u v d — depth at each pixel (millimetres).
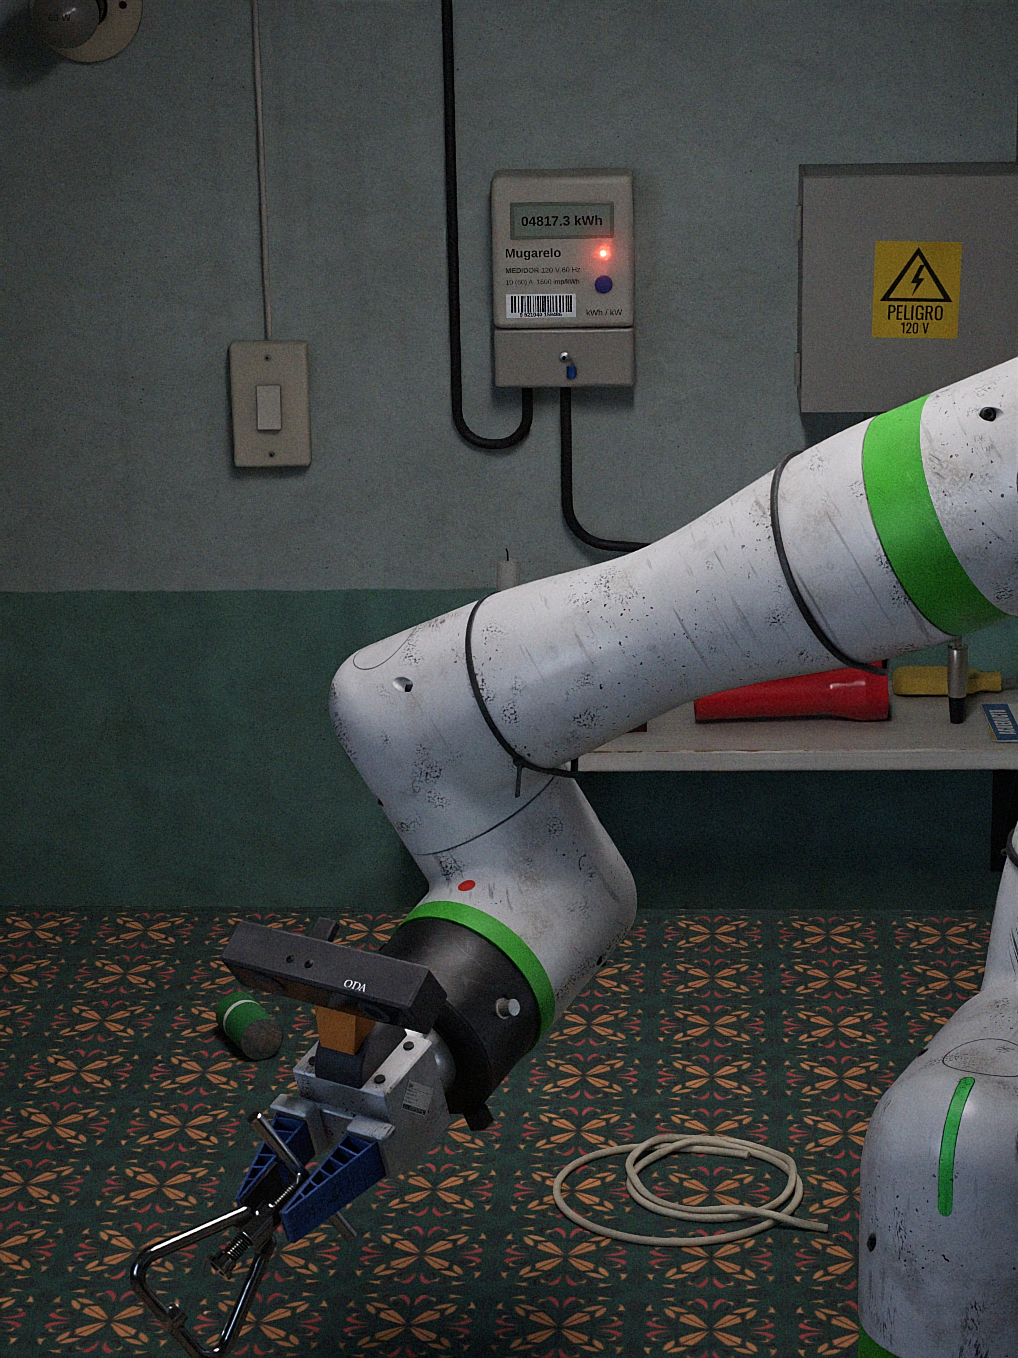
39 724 2964
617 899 1803
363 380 2853
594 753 2722
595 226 2737
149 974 2493
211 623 2925
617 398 2845
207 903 3009
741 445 2852
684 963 2493
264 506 2889
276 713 2950
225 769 2968
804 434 2847
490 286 2822
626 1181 2115
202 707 2951
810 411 2757
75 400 2866
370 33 2757
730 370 2833
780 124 2765
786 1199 2087
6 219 2821
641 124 2772
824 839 2962
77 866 3004
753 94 2759
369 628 2920
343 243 2817
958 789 2941
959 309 2725
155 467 2882
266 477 2881
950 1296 1668
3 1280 2005
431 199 2801
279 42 2763
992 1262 1657
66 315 2843
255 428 2841
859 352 2740
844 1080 2273
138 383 2860
